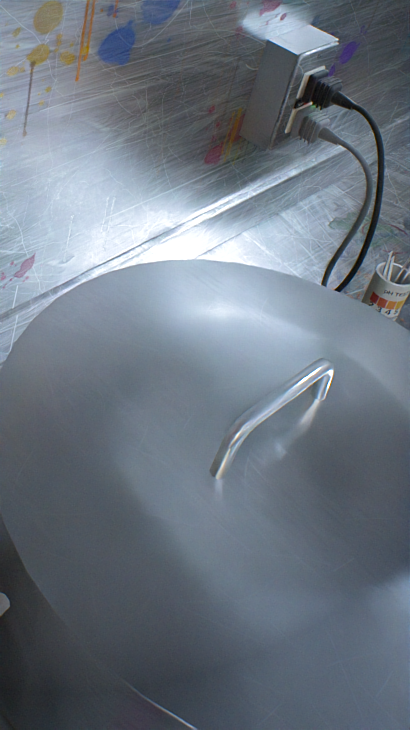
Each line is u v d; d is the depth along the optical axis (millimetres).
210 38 814
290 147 1061
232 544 415
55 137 734
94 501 427
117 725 397
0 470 442
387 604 403
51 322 530
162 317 535
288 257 1050
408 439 481
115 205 858
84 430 459
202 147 914
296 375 460
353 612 398
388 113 1215
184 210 962
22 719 469
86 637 381
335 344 535
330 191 1180
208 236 1018
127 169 838
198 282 574
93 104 746
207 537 416
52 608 390
